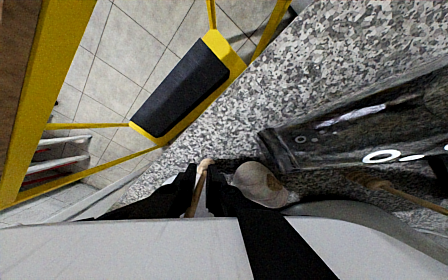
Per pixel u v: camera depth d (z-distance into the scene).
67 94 0.880
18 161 0.176
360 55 0.081
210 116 0.110
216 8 0.596
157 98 0.632
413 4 0.068
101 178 1.367
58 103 0.923
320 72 0.087
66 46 0.101
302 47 0.081
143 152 0.706
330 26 0.074
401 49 0.078
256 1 0.575
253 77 0.092
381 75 0.085
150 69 0.757
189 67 0.549
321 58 0.083
